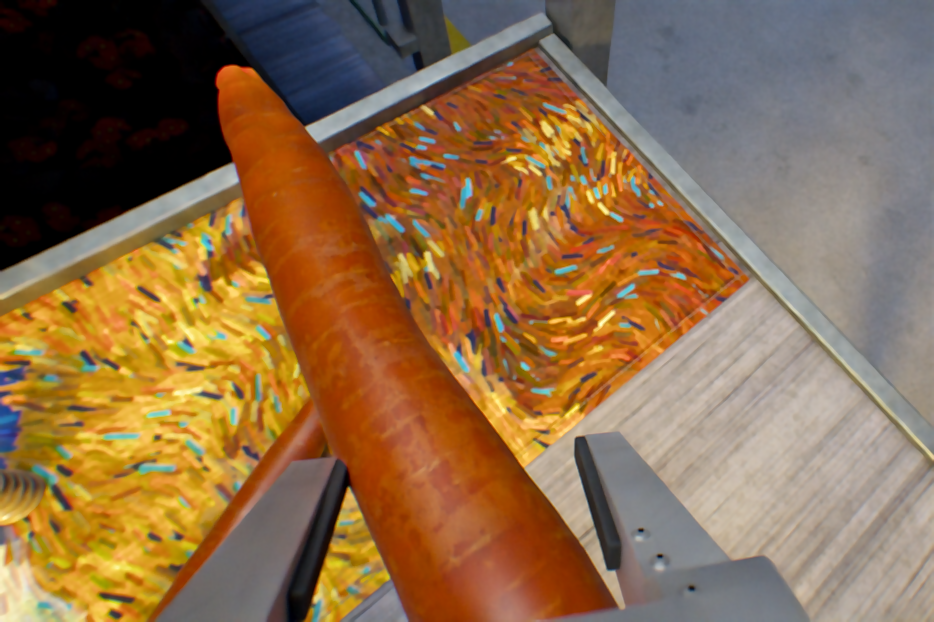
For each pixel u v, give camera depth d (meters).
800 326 0.377
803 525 0.326
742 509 0.325
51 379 0.301
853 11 1.446
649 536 0.091
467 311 0.347
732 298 0.378
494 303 0.352
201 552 0.262
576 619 0.058
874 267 1.148
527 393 0.333
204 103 0.711
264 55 0.920
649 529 0.092
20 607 0.262
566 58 0.432
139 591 0.270
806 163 1.229
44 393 0.298
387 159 0.381
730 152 1.212
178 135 0.675
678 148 1.196
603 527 0.097
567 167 0.399
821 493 0.335
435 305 0.346
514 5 1.291
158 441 0.296
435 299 0.348
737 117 1.253
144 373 0.308
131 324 0.317
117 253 0.327
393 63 0.964
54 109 0.715
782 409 0.352
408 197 0.372
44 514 0.277
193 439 0.299
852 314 1.098
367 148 0.382
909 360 1.075
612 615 0.058
